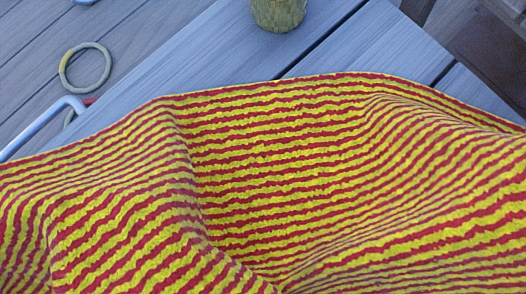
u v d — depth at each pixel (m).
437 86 0.450
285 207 0.399
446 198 0.300
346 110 0.430
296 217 0.395
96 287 0.271
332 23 0.474
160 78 0.452
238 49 0.463
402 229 0.306
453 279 0.297
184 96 0.431
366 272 0.321
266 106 0.432
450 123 0.338
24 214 0.278
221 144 0.419
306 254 0.367
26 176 0.308
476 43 0.769
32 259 0.316
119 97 0.445
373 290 0.341
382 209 0.356
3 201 0.283
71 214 0.280
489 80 0.747
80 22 1.118
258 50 0.463
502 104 0.443
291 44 0.465
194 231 0.326
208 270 0.289
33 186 0.297
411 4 0.560
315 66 0.457
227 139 0.421
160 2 1.136
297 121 0.427
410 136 0.361
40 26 1.116
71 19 1.122
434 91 0.443
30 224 0.286
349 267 0.321
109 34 1.105
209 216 0.394
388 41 0.467
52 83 1.059
